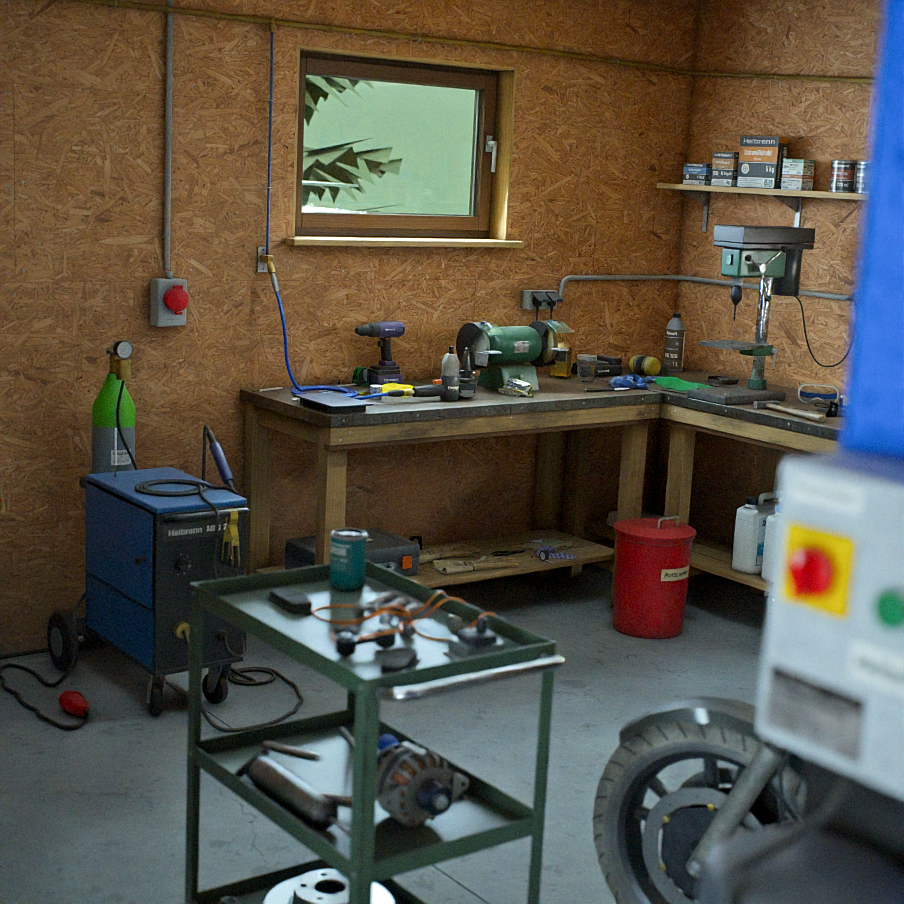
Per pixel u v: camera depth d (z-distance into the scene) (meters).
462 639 2.711
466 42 5.589
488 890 3.544
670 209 6.439
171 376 5.146
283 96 5.212
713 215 6.342
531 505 6.263
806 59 5.883
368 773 2.515
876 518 1.137
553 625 5.645
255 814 3.891
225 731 4.430
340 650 2.675
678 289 6.541
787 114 5.980
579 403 5.480
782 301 6.072
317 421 4.901
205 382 5.230
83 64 4.760
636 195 6.304
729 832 3.025
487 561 5.641
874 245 1.231
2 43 4.594
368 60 5.511
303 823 2.780
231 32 5.049
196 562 4.428
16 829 3.738
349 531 3.130
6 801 3.894
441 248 5.741
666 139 6.350
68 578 5.051
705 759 3.145
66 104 4.750
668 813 3.150
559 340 6.190
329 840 2.715
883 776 1.149
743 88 6.156
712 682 5.093
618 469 6.534
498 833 2.729
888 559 1.130
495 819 2.838
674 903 3.171
